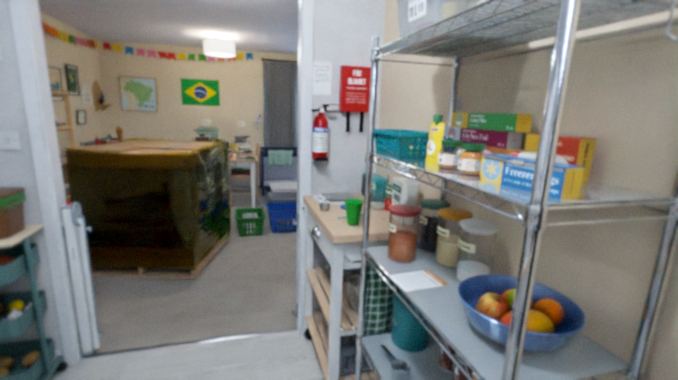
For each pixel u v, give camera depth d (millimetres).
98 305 2465
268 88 6063
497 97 1112
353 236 1404
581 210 848
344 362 1623
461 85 1289
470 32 856
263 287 2788
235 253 3426
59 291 1796
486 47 1056
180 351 2028
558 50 497
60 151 4146
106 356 1968
